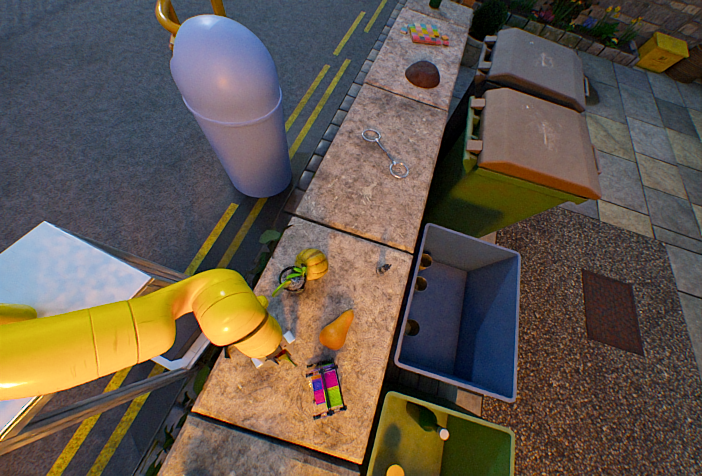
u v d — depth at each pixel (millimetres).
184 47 935
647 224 2313
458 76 2839
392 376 1020
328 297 697
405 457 913
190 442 530
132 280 621
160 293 262
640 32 3574
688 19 3332
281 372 607
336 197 837
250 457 537
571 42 3504
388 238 801
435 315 1146
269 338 400
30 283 587
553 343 1713
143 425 1229
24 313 541
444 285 1213
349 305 697
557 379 1618
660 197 2494
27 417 518
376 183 885
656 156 2767
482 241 957
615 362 1723
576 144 1007
